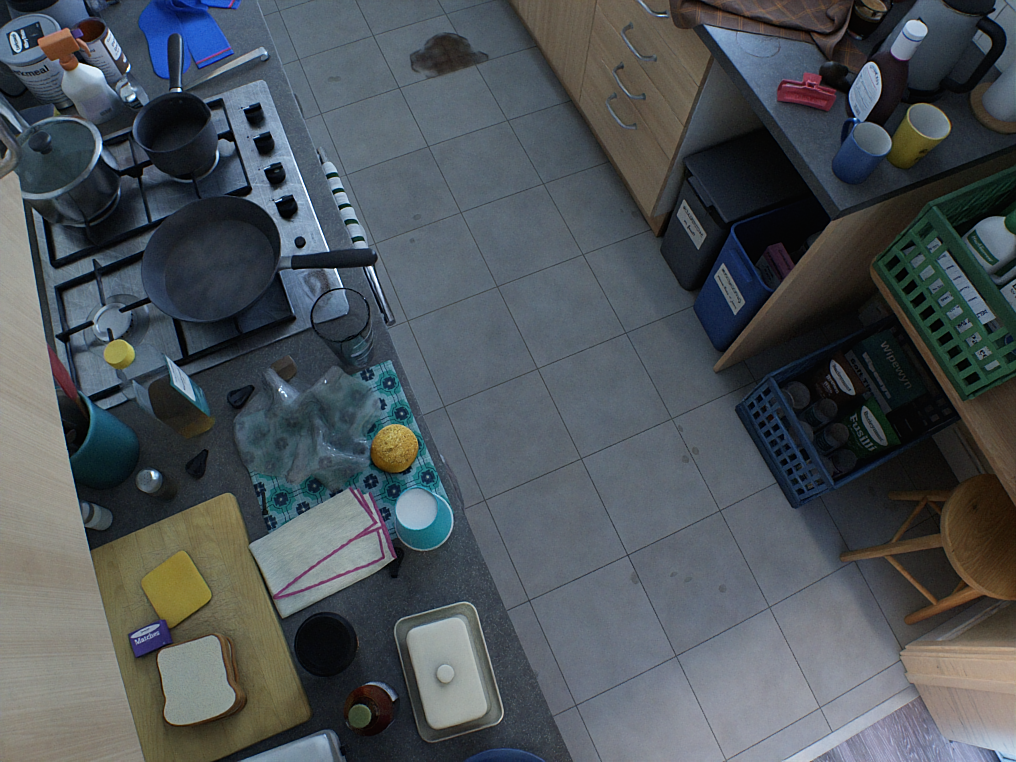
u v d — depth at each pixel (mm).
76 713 395
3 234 541
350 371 1130
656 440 2050
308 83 2496
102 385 1104
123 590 979
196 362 1123
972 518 1533
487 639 992
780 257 1878
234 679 930
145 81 1343
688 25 1468
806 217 1935
